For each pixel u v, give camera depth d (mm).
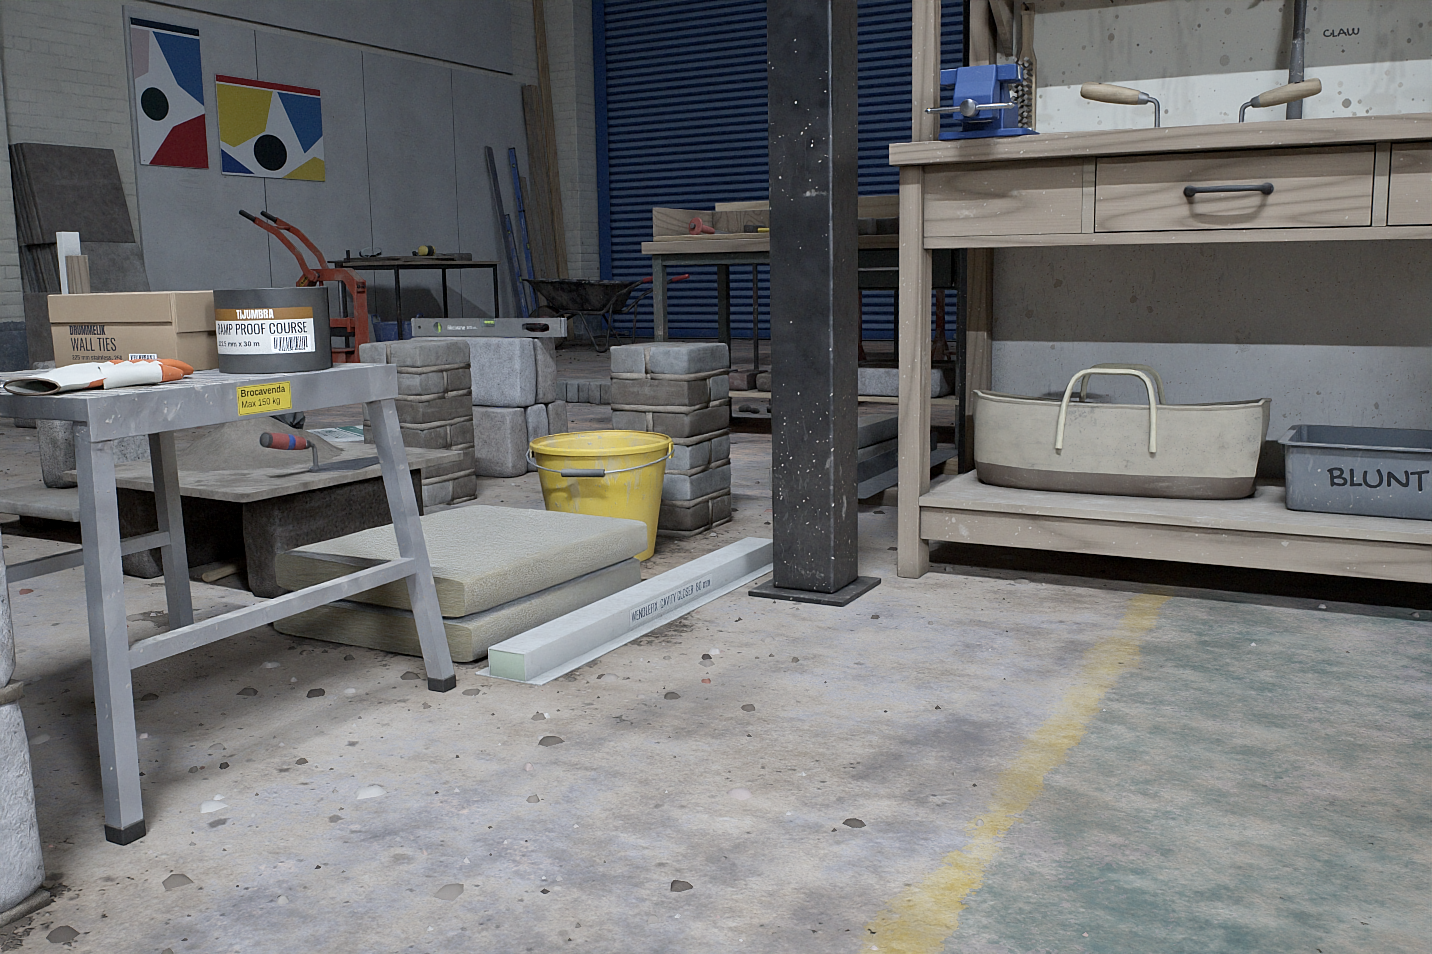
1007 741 1639
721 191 11485
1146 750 1598
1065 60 2700
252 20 8662
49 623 2285
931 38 2396
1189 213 2171
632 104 11768
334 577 2125
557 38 11687
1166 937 1148
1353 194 2044
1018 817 1411
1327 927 1156
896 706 1781
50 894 1260
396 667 1998
